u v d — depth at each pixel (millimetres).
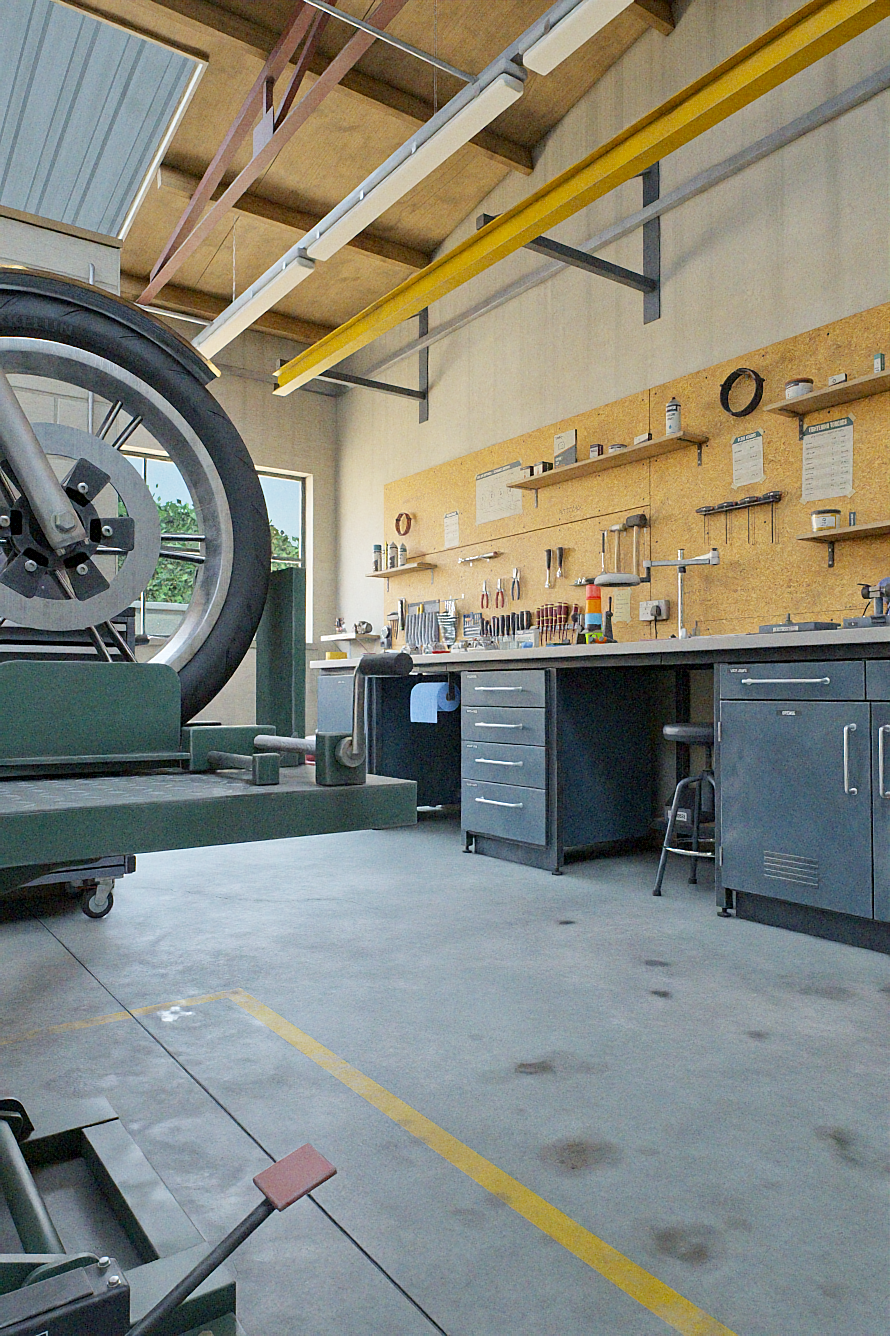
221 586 1315
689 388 4001
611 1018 1985
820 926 2632
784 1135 1463
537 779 3580
